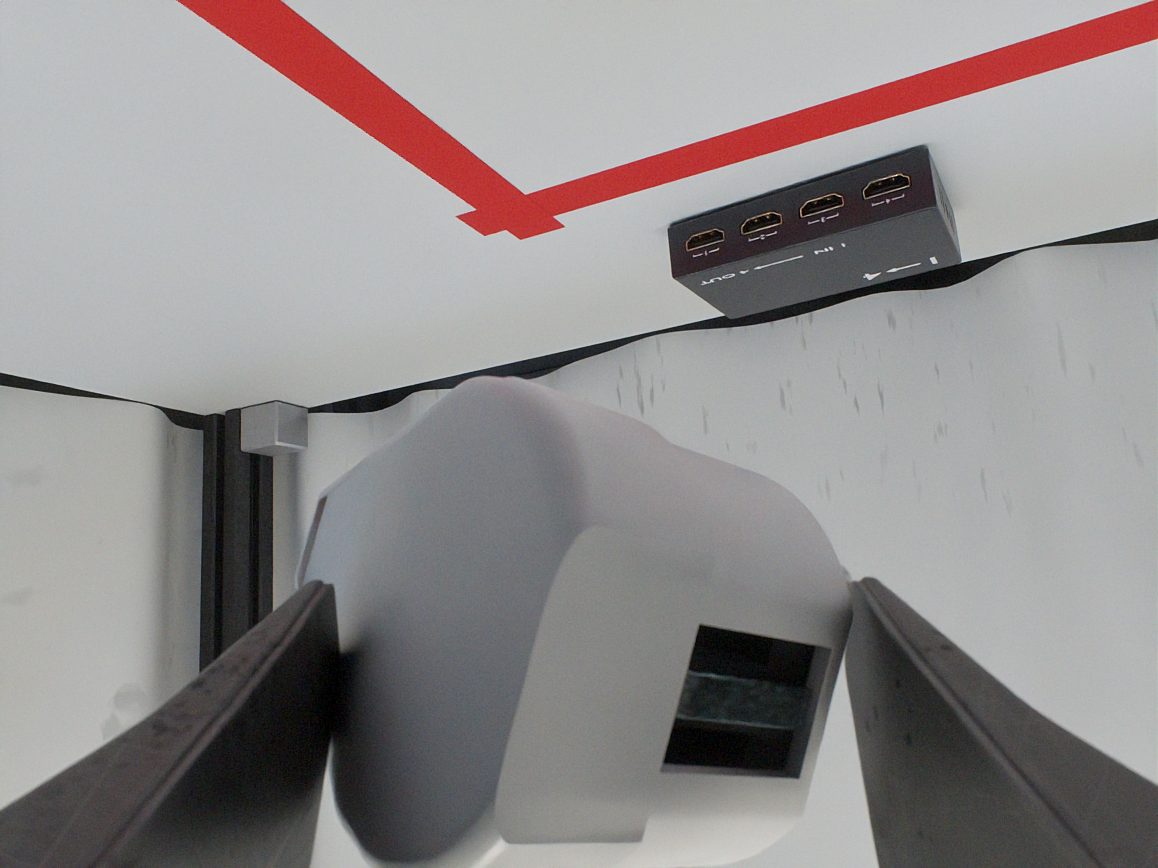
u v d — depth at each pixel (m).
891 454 0.403
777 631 0.089
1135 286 0.374
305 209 0.295
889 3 0.215
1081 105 0.268
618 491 0.079
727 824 0.089
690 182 0.296
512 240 0.330
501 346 0.454
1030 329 0.376
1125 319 0.370
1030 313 0.376
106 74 0.220
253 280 0.349
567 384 0.494
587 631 0.075
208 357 0.437
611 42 0.222
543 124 0.255
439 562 0.089
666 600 0.080
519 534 0.078
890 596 0.093
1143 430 0.359
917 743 0.080
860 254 0.311
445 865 0.076
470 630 0.081
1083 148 0.294
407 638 0.090
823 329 0.432
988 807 0.068
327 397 0.525
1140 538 0.350
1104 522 0.353
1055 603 0.365
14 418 0.460
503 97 0.241
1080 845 0.058
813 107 0.257
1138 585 0.346
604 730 0.077
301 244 0.321
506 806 0.072
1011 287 0.384
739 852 0.096
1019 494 0.381
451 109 0.245
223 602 0.512
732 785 0.087
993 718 0.071
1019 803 0.063
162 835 0.063
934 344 0.412
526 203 0.302
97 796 0.062
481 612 0.080
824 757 0.404
